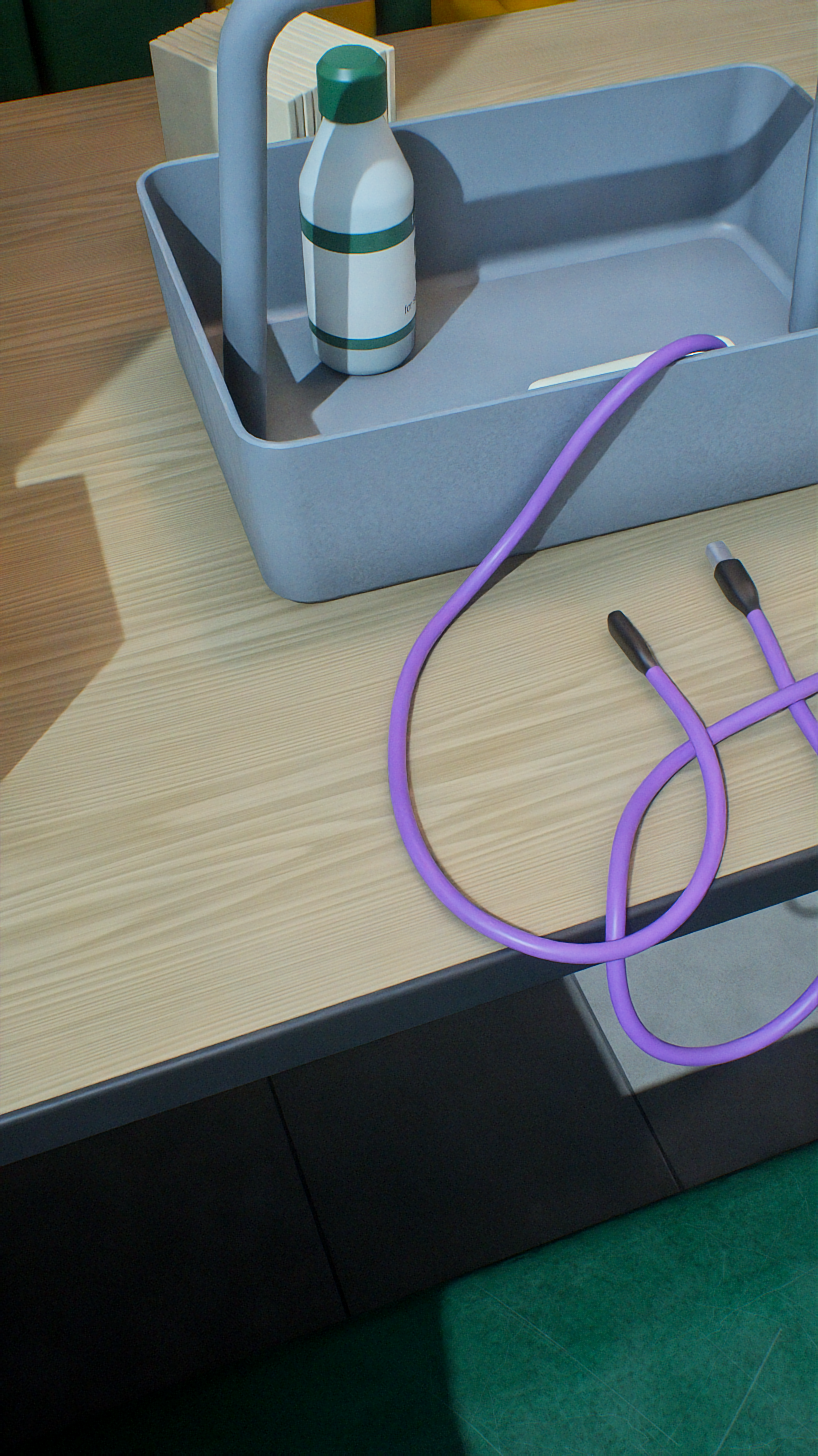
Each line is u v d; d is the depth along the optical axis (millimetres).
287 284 753
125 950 515
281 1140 1261
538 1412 677
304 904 526
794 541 650
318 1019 497
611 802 555
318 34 741
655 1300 716
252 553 649
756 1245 737
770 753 570
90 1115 488
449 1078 1298
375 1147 1256
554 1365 692
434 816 552
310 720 584
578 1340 702
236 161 572
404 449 570
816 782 560
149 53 1359
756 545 649
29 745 578
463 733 579
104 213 841
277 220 727
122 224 833
